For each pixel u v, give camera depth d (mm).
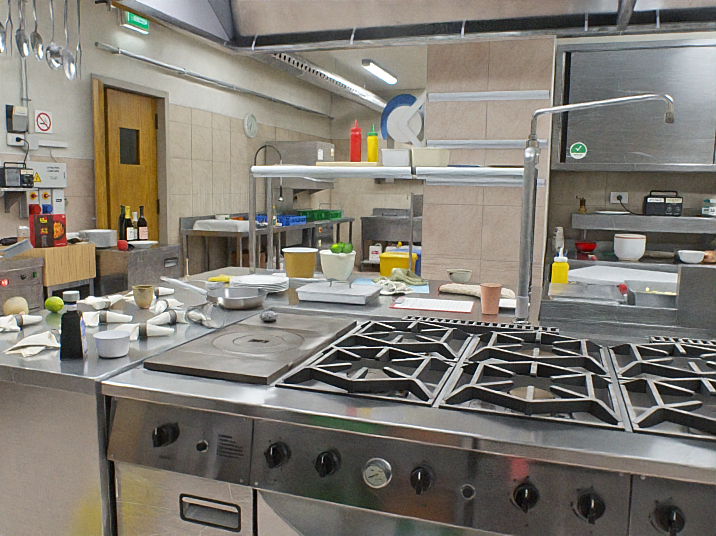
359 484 1304
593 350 1841
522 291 2115
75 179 4949
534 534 1189
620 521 1142
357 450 1310
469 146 4050
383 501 1286
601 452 1123
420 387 1405
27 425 1560
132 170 5746
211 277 2978
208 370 1529
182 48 6241
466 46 3981
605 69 4081
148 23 5592
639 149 4073
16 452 1585
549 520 1182
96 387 1473
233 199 7398
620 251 4019
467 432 1206
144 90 5684
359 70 8364
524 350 1832
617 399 1410
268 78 8098
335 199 10486
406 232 9470
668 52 3949
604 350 1845
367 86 9686
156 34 5829
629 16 2655
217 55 6879
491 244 4082
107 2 2465
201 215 6752
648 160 4063
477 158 4044
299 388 1448
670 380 1449
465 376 1629
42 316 2129
